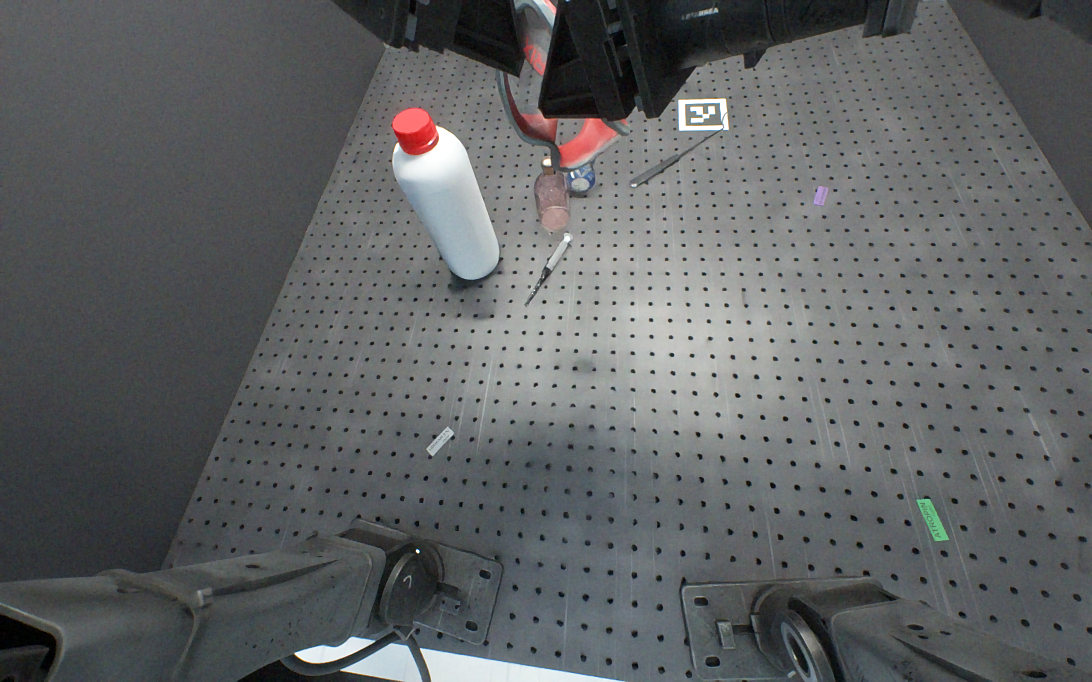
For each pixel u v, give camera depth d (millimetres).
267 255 579
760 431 432
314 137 665
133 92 408
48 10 344
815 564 375
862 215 535
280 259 603
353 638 399
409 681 378
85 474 380
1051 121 531
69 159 361
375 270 600
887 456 407
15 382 332
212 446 506
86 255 375
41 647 109
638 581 387
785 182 575
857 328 468
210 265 495
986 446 399
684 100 677
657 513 411
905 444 409
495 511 431
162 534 450
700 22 186
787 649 277
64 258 360
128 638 127
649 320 514
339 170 712
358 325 560
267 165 574
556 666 367
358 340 550
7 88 322
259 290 568
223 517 466
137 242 416
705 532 399
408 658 386
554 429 462
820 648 245
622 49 204
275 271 595
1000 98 592
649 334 498
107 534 399
